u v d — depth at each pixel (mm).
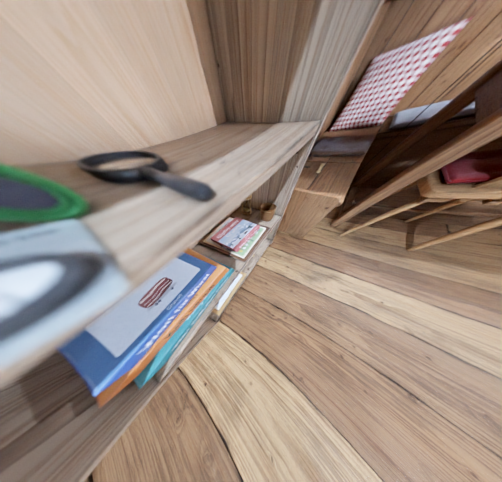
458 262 784
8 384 217
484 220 956
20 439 192
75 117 172
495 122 473
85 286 61
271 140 214
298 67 229
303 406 498
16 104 153
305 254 857
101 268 68
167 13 211
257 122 296
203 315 317
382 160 973
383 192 670
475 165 586
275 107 266
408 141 876
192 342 383
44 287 62
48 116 163
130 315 211
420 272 750
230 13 235
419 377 536
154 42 205
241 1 226
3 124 152
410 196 1174
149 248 79
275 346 572
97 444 202
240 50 247
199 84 255
